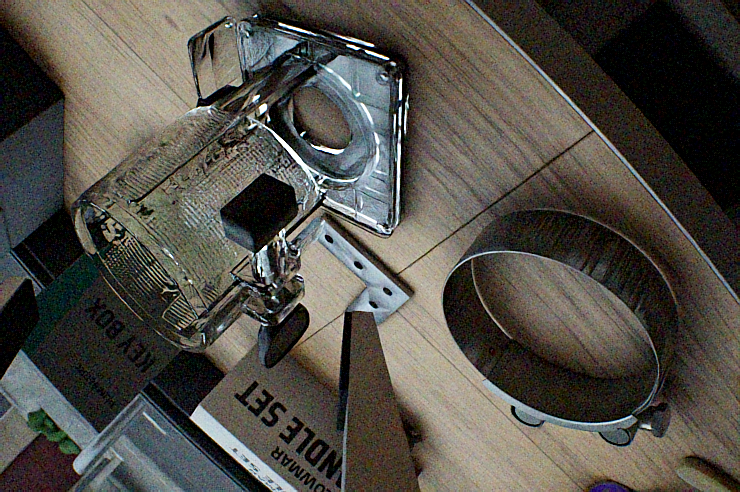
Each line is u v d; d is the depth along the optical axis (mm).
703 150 476
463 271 273
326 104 269
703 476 264
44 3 359
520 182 233
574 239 216
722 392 233
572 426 266
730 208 495
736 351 216
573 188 219
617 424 245
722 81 426
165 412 583
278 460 437
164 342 444
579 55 208
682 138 483
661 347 211
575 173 215
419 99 236
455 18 202
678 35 426
